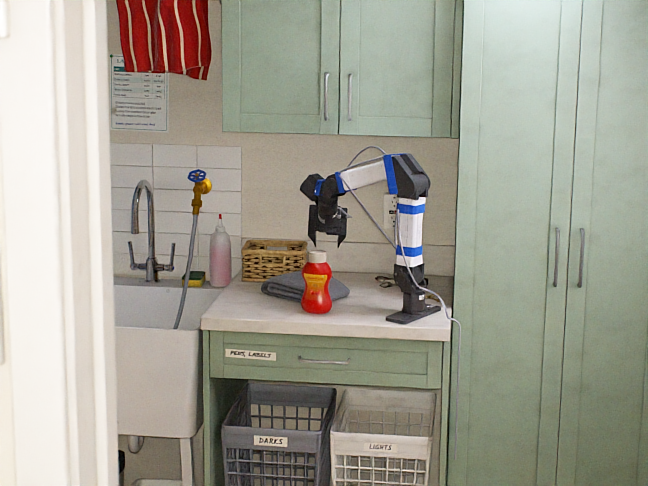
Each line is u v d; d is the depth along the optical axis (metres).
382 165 3.435
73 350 1.249
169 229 4.067
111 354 1.338
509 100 3.423
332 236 4.008
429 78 3.538
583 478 3.630
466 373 3.601
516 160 3.456
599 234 3.471
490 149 3.459
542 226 3.487
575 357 3.549
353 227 3.992
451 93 3.533
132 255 4.036
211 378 3.548
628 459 3.600
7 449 1.282
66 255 1.228
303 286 3.610
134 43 3.663
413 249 3.426
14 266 1.221
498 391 3.607
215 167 4.002
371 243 3.975
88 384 1.300
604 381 3.559
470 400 3.624
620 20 3.339
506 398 3.608
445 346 3.406
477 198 3.493
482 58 3.408
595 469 3.619
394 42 3.529
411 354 3.429
